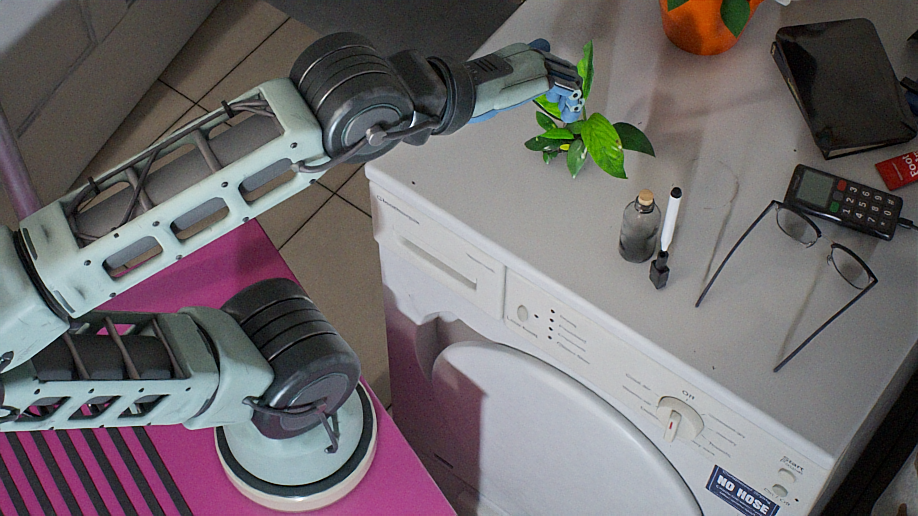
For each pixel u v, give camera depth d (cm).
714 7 154.0
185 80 285.2
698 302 145.2
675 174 155.7
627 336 145.5
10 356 112.4
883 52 159.4
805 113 155.7
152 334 138.7
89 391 124.8
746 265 148.0
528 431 177.6
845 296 144.6
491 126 161.9
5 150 150.7
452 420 193.3
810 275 146.5
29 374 119.5
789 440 137.0
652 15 169.4
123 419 134.3
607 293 147.8
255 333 148.0
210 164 110.4
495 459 191.6
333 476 161.3
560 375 164.8
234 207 111.5
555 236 152.5
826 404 137.8
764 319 144.1
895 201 149.1
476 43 283.0
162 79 286.0
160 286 183.5
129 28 268.1
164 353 136.2
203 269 184.4
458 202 156.3
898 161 152.7
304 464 156.5
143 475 168.1
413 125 113.9
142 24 271.7
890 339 141.1
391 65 115.5
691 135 158.6
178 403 137.1
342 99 108.7
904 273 145.4
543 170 157.7
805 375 139.9
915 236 147.9
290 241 260.4
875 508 167.8
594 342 151.7
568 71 120.8
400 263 174.8
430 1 290.7
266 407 144.8
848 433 135.7
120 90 274.0
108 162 275.0
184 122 279.0
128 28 267.7
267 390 145.3
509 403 175.9
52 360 124.1
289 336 147.0
